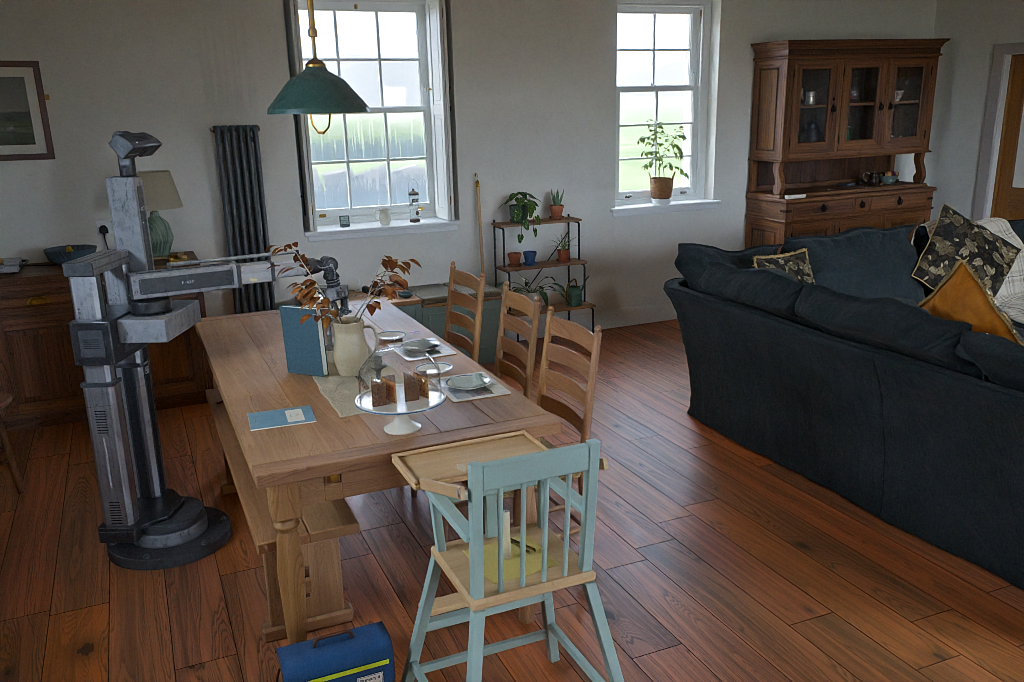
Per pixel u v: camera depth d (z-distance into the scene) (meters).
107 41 5.166
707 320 4.577
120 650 2.990
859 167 7.586
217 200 5.606
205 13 5.333
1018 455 3.073
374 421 2.861
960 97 7.442
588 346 3.216
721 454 4.474
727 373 4.568
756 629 3.011
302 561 2.678
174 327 3.418
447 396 3.075
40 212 5.235
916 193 7.308
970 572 3.343
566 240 6.667
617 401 5.291
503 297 3.958
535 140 6.375
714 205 7.109
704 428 4.829
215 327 4.136
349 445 2.665
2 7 4.934
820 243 5.150
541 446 2.612
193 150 5.482
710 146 7.052
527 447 2.633
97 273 3.286
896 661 2.833
